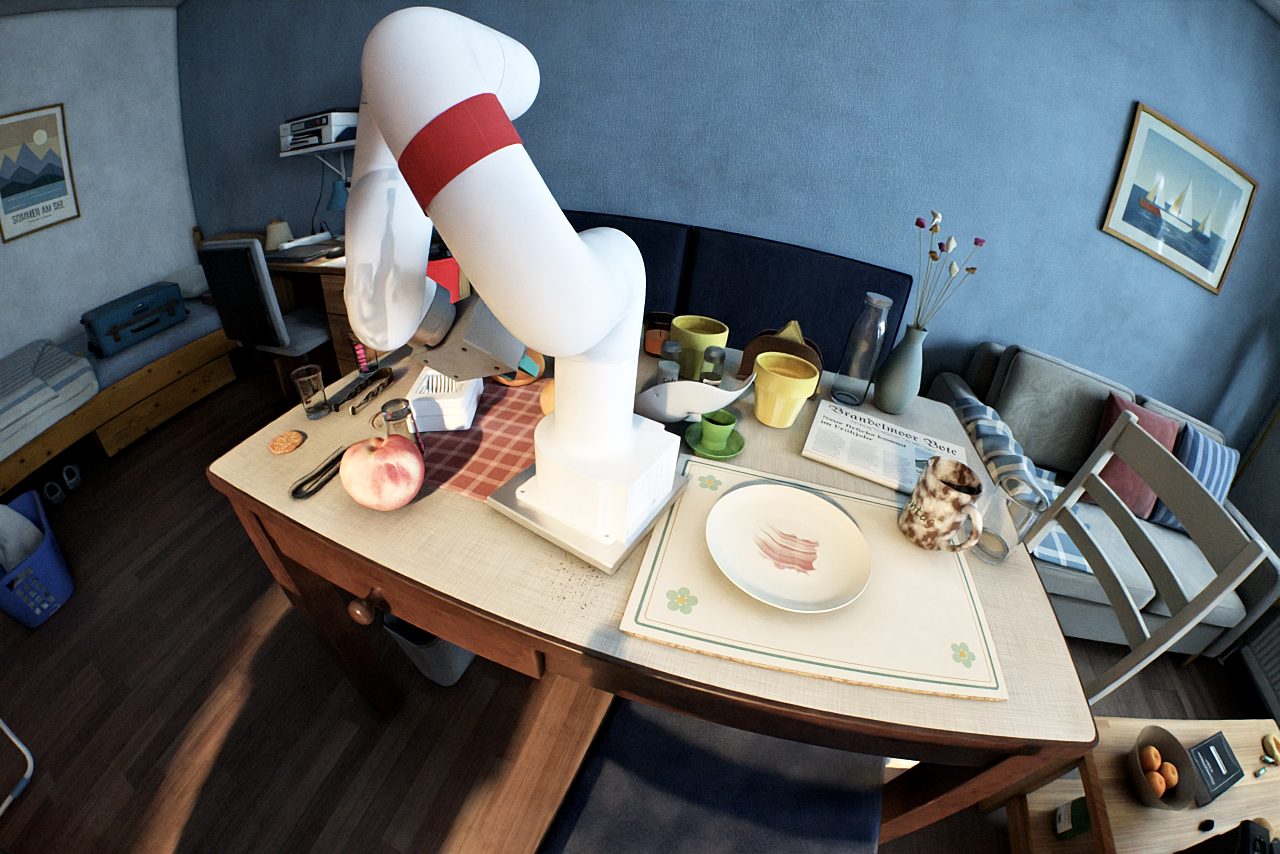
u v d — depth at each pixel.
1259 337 0.951
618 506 0.429
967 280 1.365
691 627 0.395
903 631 0.405
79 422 1.105
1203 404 1.200
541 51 1.292
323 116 1.272
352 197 0.302
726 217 1.502
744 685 0.354
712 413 0.649
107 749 0.529
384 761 0.790
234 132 1.692
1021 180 1.119
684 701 0.411
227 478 0.457
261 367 2.165
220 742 0.687
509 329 0.286
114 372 1.261
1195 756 0.439
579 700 1.009
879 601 0.436
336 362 2.143
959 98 1.051
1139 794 0.426
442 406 0.577
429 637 1.024
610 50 1.252
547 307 0.264
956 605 0.435
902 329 1.536
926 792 0.453
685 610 0.410
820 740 0.398
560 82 1.350
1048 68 0.881
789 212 1.434
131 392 1.356
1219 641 0.899
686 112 1.328
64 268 1.291
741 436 0.659
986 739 0.308
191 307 1.825
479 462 0.557
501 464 0.559
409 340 0.443
